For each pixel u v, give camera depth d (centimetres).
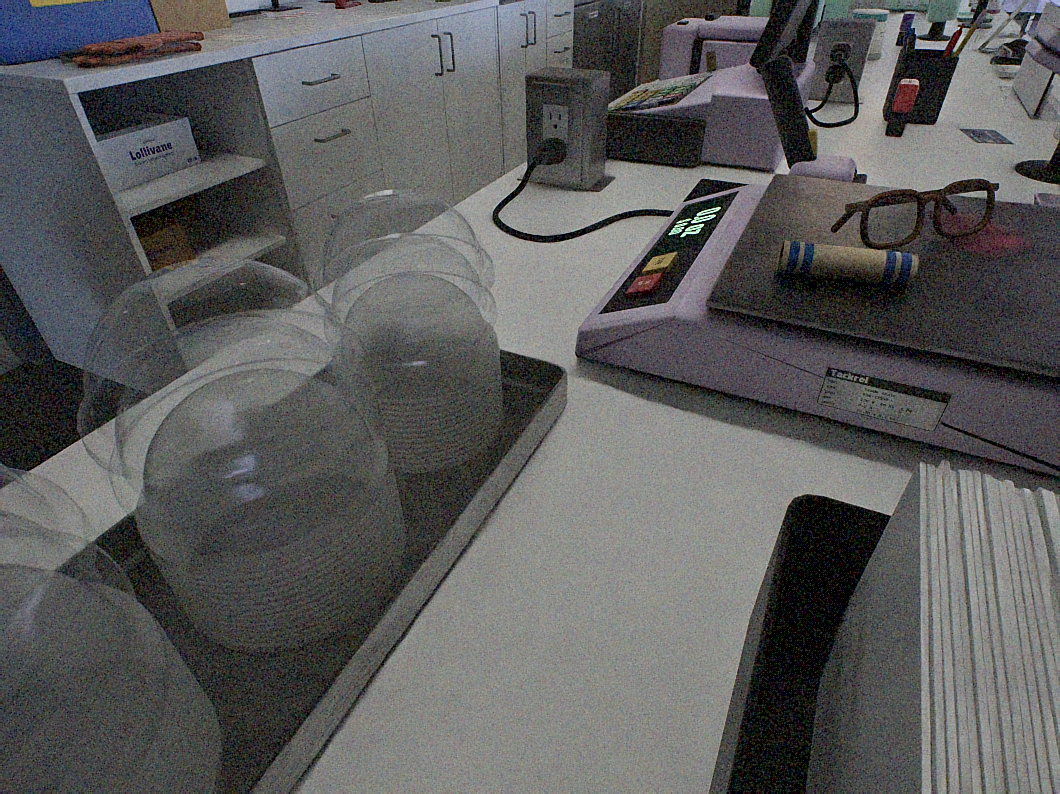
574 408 43.8
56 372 201.3
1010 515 18.7
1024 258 44.4
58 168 145.8
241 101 173.9
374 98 210.8
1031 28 792.9
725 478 38.1
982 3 190.1
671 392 45.2
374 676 28.3
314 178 195.8
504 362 44.9
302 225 196.3
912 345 36.0
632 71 433.5
